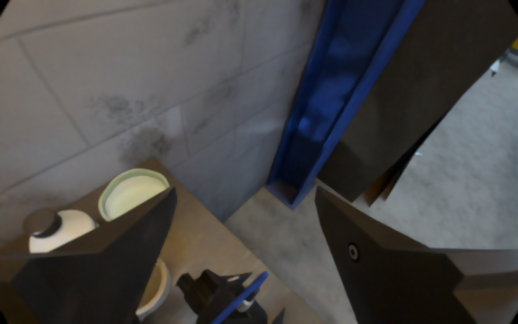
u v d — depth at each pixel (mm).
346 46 856
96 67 332
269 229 1408
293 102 1049
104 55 331
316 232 1442
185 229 443
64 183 407
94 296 67
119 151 460
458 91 863
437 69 869
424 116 992
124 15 319
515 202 1862
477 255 52
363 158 1331
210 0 408
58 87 310
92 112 369
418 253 60
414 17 762
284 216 1477
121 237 77
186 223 450
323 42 833
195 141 645
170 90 466
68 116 344
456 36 781
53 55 285
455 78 848
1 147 299
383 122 1131
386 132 1149
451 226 1619
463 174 1970
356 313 90
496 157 2192
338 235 101
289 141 1307
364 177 1404
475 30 740
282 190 1588
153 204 99
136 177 437
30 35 255
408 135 1084
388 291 72
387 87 1028
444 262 53
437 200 1747
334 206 103
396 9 696
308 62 864
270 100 853
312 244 1390
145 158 531
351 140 1318
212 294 268
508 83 3358
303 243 1386
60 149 364
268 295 395
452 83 862
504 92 3133
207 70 511
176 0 362
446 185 1859
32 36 257
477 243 1564
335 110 1045
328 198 110
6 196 341
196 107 560
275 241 1368
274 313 380
